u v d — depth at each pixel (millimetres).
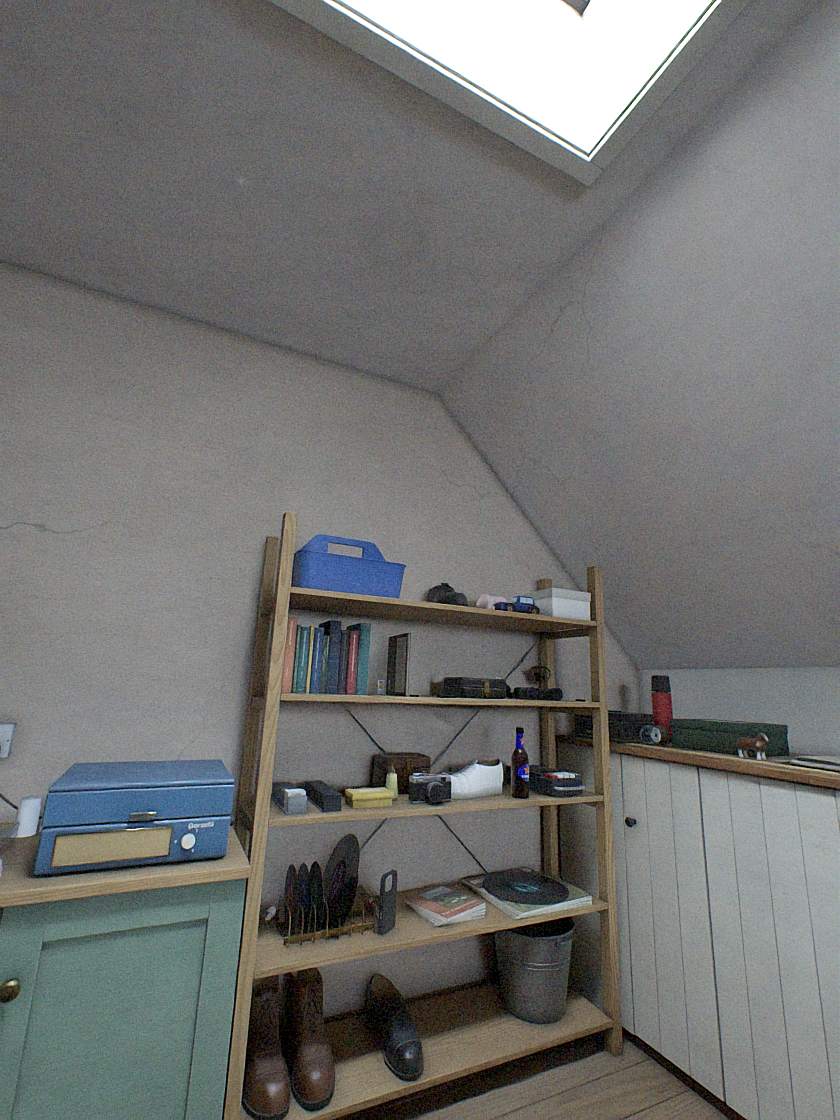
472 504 2264
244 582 1776
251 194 1377
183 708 1621
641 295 1469
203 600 1707
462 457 2289
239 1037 1219
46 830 1023
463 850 1940
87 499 1615
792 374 1338
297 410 1984
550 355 1785
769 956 1367
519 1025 1627
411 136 1217
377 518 2047
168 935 1054
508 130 1182
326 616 1880
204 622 1696
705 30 992
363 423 2101
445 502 2204
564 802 1748
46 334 1653
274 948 1369
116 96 1156
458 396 2207
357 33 1016
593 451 1907
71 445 1624
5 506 1518
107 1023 987
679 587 2024
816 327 1246
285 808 1423
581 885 1974
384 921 1468
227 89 1134
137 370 1754
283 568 1477
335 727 1818
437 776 1633
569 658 2339
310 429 1993
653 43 1086
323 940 1421
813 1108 1240
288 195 1376
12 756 1417
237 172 1319
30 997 940
